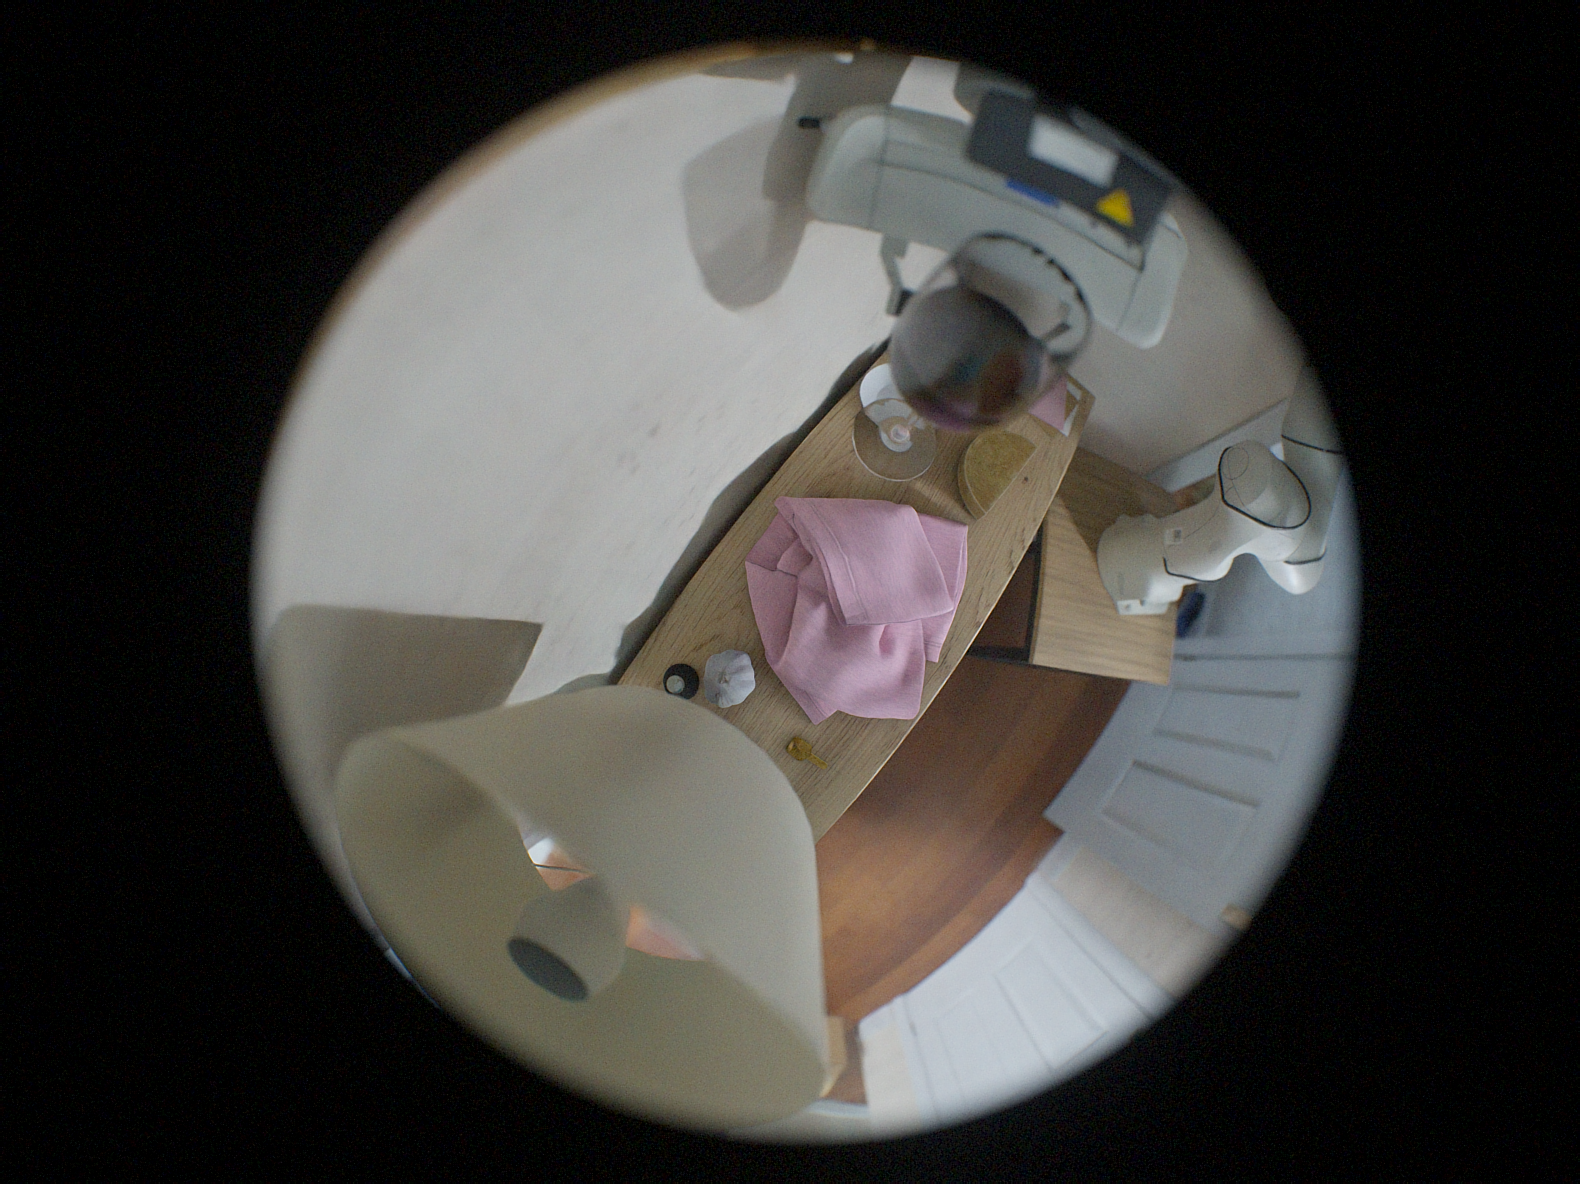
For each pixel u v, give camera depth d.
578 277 0.100
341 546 0.068
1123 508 0.557
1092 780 1.039
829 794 0.396
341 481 0.059
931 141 0.083
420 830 0.121
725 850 0.111
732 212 0.128
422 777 0.127
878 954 1.069
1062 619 0.535
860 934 1.083
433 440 0.091
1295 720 0.374
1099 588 0.540
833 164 0.103
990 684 1.193
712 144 0.083
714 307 0.180
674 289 0.146
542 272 0.085
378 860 0.079
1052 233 0.102
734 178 0.109
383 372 0.055
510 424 0.123
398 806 0.106
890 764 1.165
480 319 0.078
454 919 0.112
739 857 0.114
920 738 1.174
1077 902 0.821
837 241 0.211
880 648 0.384
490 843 0.183
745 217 0.137
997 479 0.405
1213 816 0.491
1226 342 0.255
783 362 0.297
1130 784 0.867
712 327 0.193
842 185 0.113
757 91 0.064
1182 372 0.376
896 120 0.075
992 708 1.184
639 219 0.097
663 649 0.412
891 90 0.088
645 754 0.137
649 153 0.071
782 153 0.109
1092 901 0.770
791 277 0.211
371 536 0.082
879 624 0.363
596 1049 0.091
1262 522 0.200
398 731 0.076
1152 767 0.828
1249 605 0.868
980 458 0.408
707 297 0.169
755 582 0.387
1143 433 0.555
